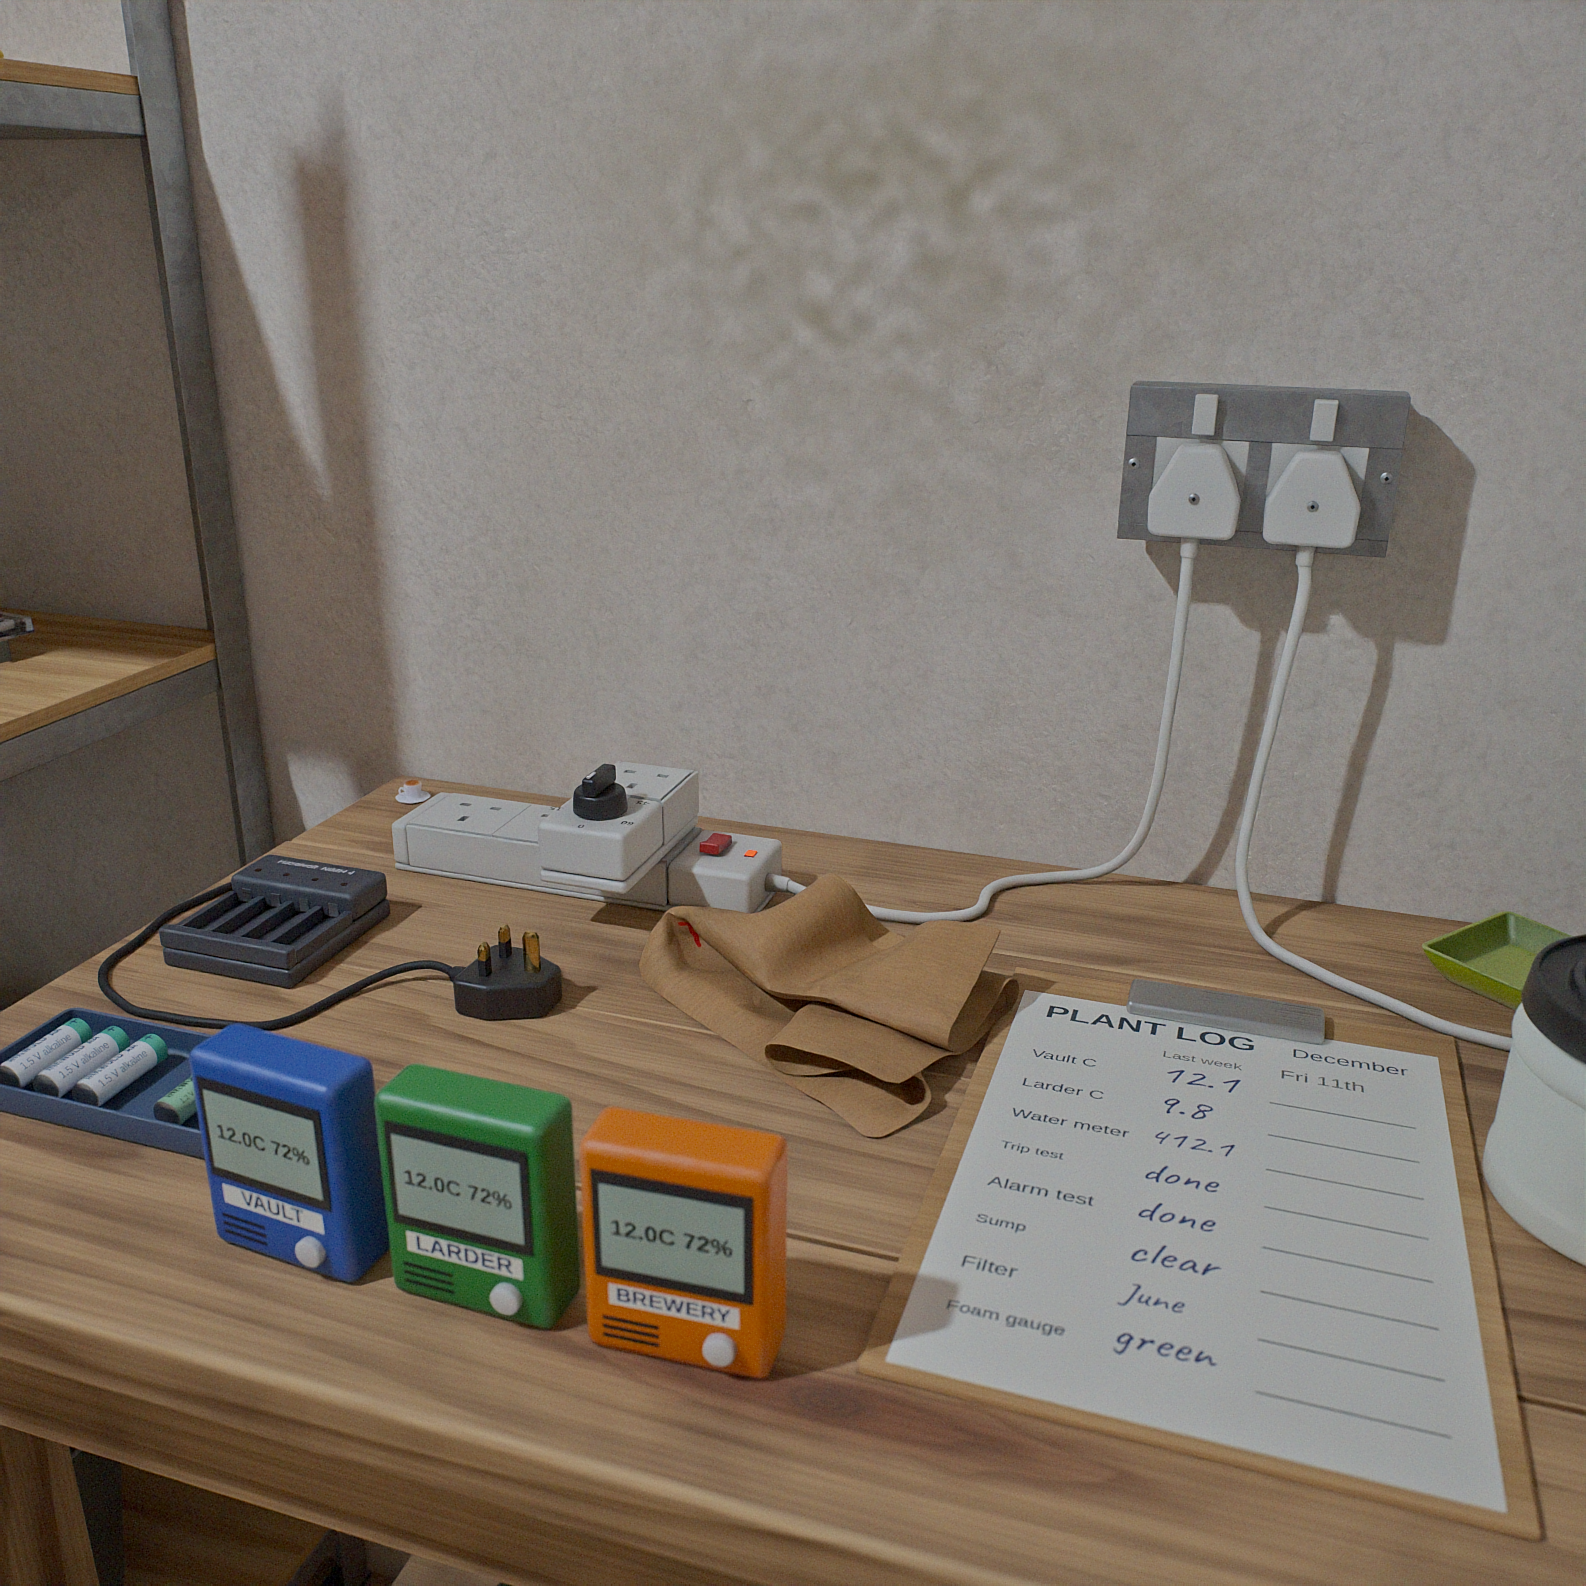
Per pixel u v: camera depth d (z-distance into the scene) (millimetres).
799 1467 500
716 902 885
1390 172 782
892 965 765
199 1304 572
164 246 987
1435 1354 546
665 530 986
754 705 1010
